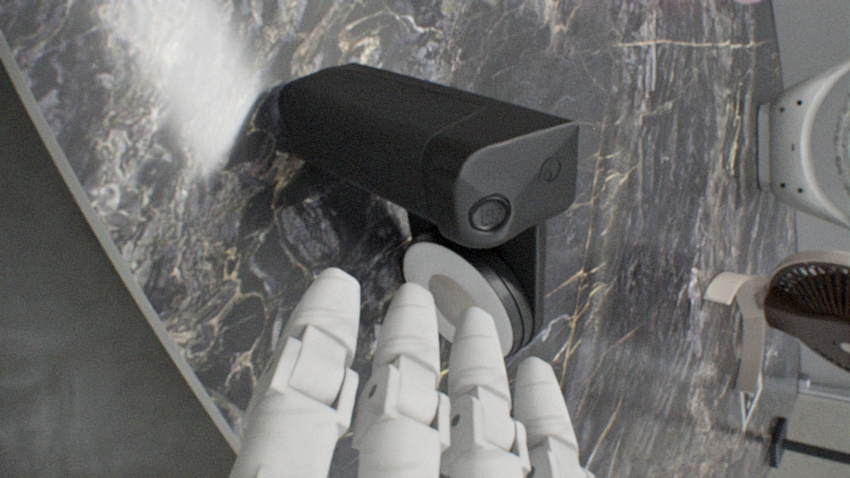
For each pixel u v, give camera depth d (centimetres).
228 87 18.3
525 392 13.3
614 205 37.2
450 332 23.4
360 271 22.7
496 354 13.0
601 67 35.2
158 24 16.5
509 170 14.4
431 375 11.0
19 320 70.6
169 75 16.9
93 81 15.3
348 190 22.0
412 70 24.0
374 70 19.3
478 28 26.8
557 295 32.9
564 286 33.3
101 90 15.5
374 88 17.7
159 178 16.9
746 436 66.8
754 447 70.6
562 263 33.0
